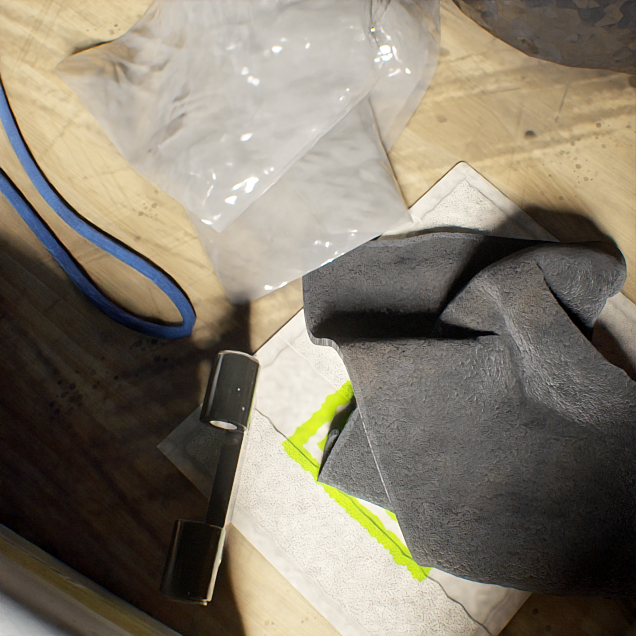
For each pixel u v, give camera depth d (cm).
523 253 44.7
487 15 54.0
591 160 54.6
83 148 52.8
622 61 53.7
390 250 50.3
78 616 24.3
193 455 45.8
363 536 44.7
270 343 48.4
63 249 50.1
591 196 53.6
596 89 56.8
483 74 56.7
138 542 44.2
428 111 55.3
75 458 45.6
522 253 44.8
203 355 48.2
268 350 48.3
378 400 43.9
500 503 43.3
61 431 46.1
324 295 49.2
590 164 54.5
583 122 55.7
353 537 44.7
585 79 57.1
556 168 54.2
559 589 41.5
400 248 50.4
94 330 48.4
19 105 53.7
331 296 49.2
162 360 48.0
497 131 55.0
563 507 42.7
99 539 44.1
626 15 49.3
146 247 50.5
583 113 56.0
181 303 48.4
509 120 55.4
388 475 43.4
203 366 47.9
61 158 52.4
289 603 43.5
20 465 45.3
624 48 52.4
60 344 47.9
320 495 45.4
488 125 55.1
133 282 49.6
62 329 48.3
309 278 49.7
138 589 43.3
